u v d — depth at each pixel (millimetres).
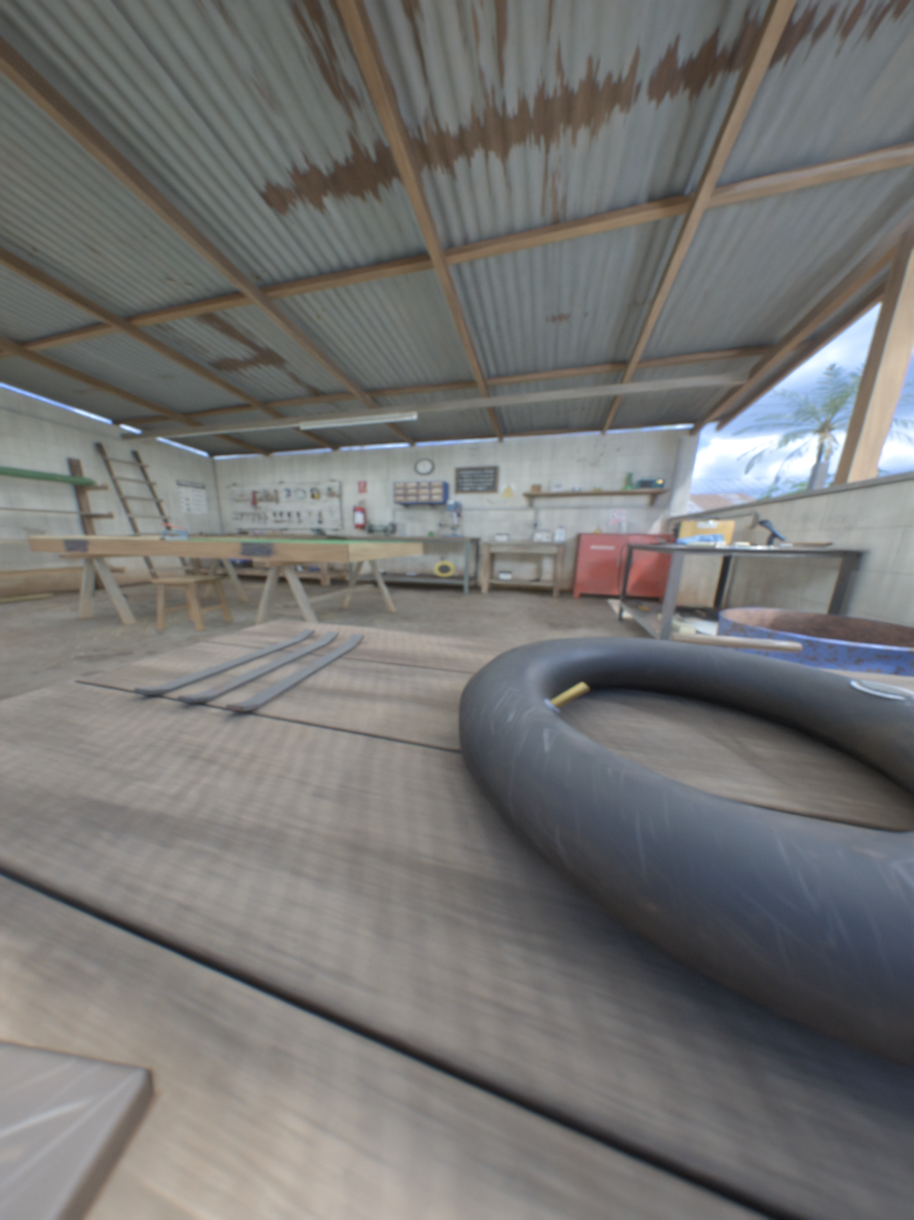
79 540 2335
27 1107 89
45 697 338
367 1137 92
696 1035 112
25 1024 112
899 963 95
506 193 1520
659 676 342
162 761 244
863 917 101
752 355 2509
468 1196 84
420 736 279
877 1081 103
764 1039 111
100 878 161
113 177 1514
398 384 3143
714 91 1177
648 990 123
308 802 208
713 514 2838
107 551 2284
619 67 1128
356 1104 97
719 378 2537
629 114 1250
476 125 1290
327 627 615
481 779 191
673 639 803
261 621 2155
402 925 143
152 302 2275
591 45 1085
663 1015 116
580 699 348
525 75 1148
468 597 3819
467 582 4005
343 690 362
